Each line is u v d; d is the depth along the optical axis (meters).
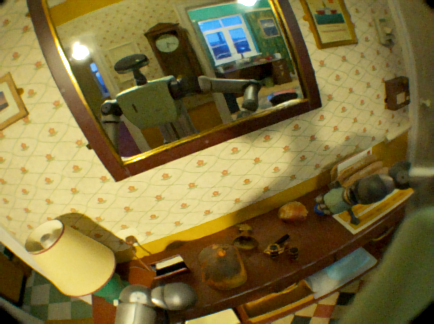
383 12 0.675
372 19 0.680
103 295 0.583
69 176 0.643
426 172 0.360
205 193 0.804
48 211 0.666
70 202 0.678
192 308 0.583
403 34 0.720
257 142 0.774
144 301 0.370
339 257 0.716
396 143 1.024
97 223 0.739
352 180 0.835
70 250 0.500
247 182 0.832
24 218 0.646
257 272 0.661
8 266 1.544
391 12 0.683
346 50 0.714
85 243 0.560
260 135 0.766
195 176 0.765
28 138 0.556
